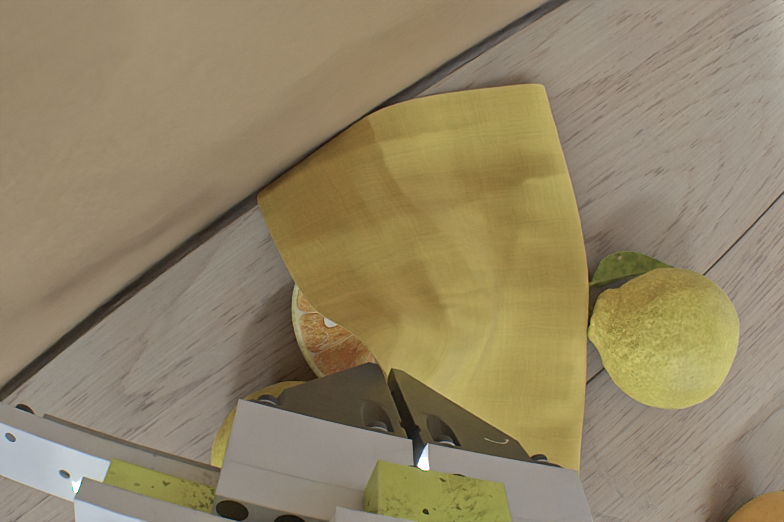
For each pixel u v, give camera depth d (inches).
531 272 10.80
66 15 1.99
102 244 5.97
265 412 5.56
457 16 7.30
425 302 9.12
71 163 3.41
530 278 10.81
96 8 2.10
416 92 12.53
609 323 10.05
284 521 4.67
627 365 9.60
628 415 11.40
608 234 11.32
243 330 10.18
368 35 5.50
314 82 5.91
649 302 9.47
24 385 9.49
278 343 10.28
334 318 8.41
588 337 10.66
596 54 11.32
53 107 2.59
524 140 10.67
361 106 9.48
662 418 11.54
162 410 9.93
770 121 12.12
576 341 10.38
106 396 9.76
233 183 8.25
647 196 11.48
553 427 10.63
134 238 6.90
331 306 8.73
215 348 10.10
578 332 10.36
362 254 9.29
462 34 8.95
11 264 4.21
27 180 3.11
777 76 12.20
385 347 8.14
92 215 4.76
